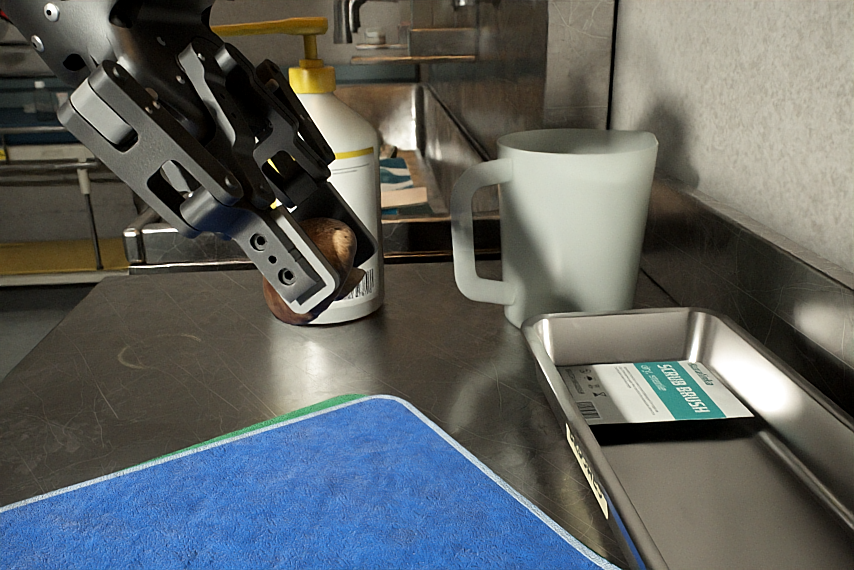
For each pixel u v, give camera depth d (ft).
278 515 1.144
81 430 1.420
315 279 0.888
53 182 11.170
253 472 1.254
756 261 1.538
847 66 1.355
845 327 1.251
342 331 1.838
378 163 1.867
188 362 1.690
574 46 2.588
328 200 1.054
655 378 1.508
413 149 8.103
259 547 1.074
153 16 0.907
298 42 10.721
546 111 2.660
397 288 2.116
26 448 1.365
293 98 1.137
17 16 0.884
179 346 1.773
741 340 1.445
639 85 2.416
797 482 1.215
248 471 1.257
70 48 0.861
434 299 2.030
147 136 0.779
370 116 7.954
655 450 1.310
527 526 1.107
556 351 1.576
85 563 1.050
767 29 1.623
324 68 1.765
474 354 1.701
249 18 10.565
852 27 1.337
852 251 1.363
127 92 0.762
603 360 1.590
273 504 1.171
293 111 1.115
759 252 1.524
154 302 2.049
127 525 1.128
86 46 0.852
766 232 1.547
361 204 1.810
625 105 2.559
